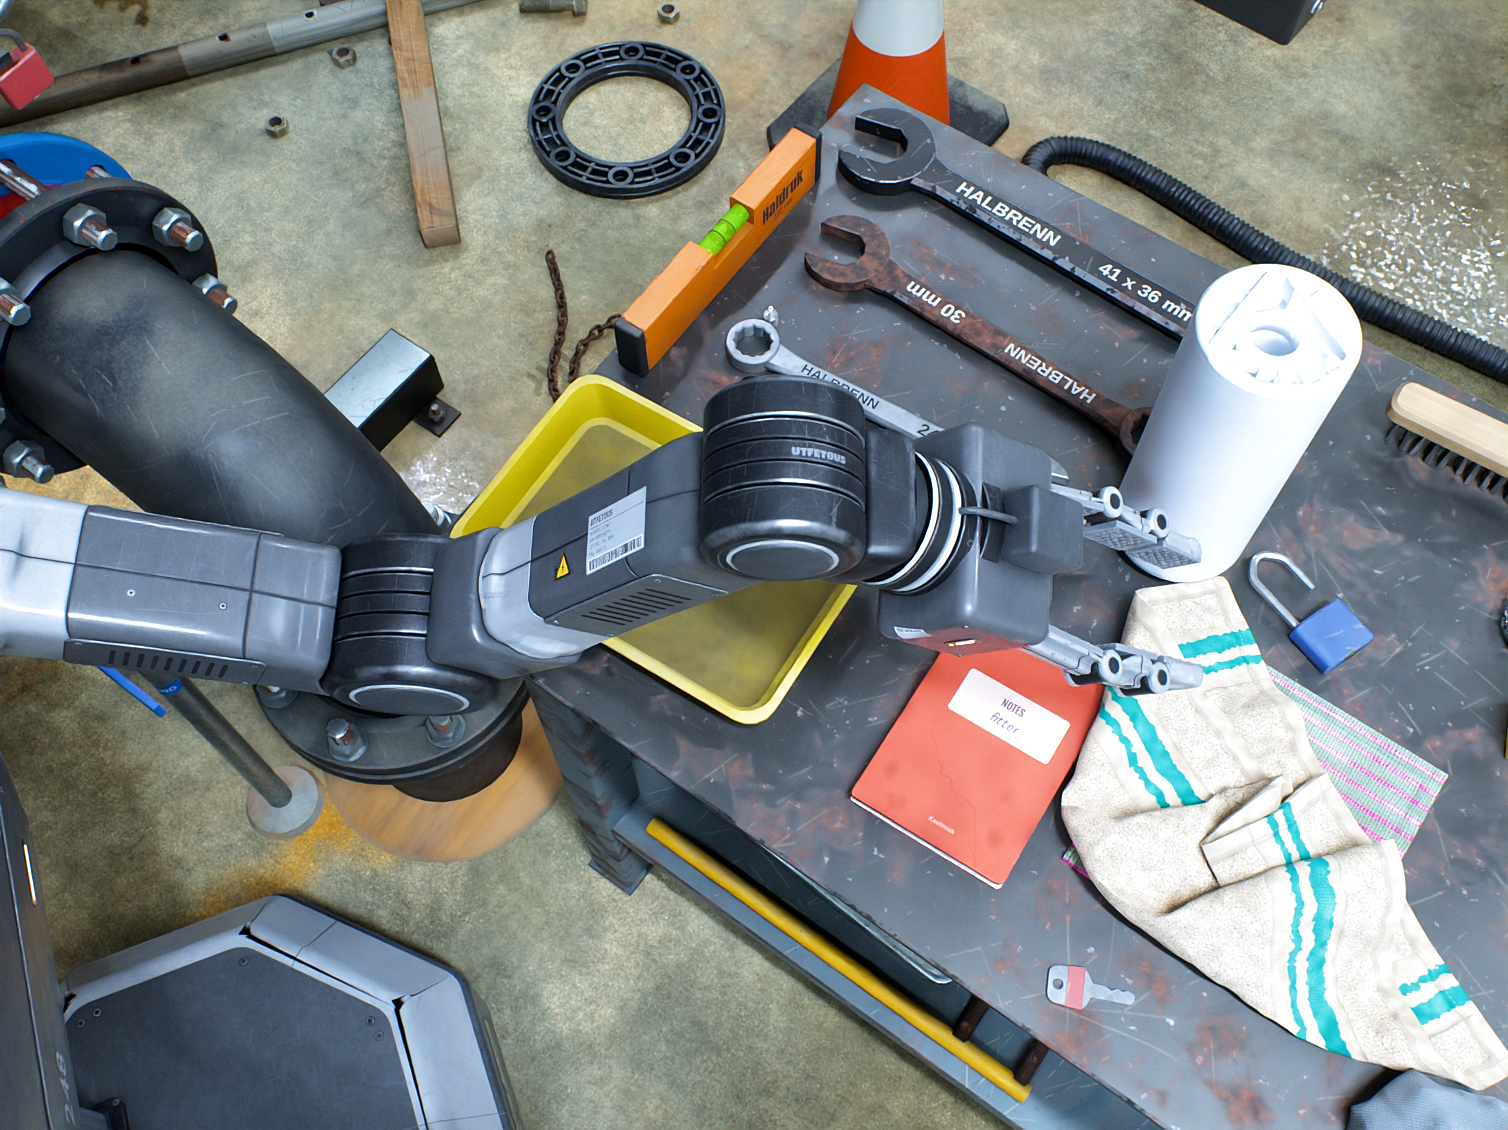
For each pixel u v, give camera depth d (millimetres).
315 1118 1253
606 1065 1518
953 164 1136
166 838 1636
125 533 753
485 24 2217
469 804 1628
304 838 1634
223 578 769
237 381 1186
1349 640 928
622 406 1008
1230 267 1987
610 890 1602
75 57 2195
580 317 1962
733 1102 1500
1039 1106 1287
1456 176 2056
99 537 747
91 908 1600
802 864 882
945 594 640
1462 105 2117
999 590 644
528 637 738
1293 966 827
